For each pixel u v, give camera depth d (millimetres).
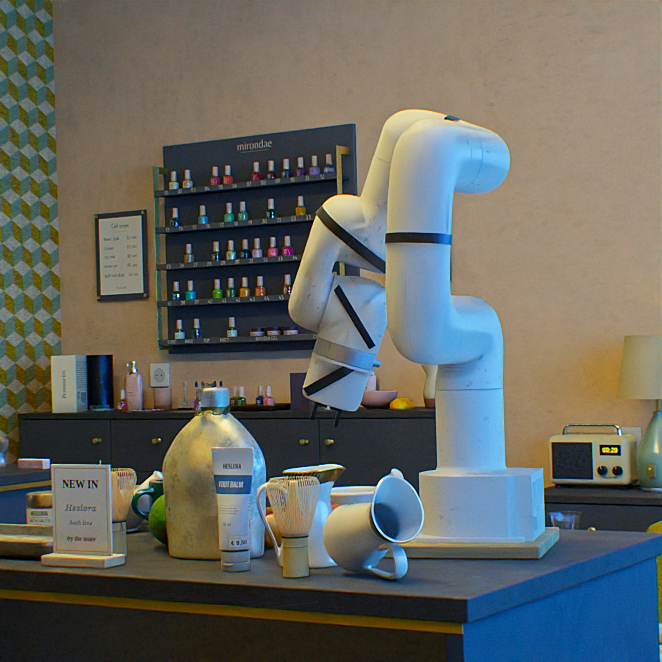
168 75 5565
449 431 1802
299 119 5267
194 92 5503
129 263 5638
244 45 5388
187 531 1809
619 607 1817
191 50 5510
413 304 1717
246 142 5365
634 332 4633
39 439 5434
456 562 1717
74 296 5802
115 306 5697
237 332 5386
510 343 4850
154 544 1969
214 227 5336
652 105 4603
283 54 5302
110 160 5709
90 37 5759
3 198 5601
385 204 1856
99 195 5737
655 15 4597
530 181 4813
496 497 1760
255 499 1798
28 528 2037
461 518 1771
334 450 4787
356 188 5139
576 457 4557
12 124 5653
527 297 4819
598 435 4551
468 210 4927
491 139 1797
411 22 5036
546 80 4784
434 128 1722
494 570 1646
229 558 1697
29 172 5721
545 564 1680
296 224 5255
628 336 4418
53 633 2096
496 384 1806
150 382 5611
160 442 5148
